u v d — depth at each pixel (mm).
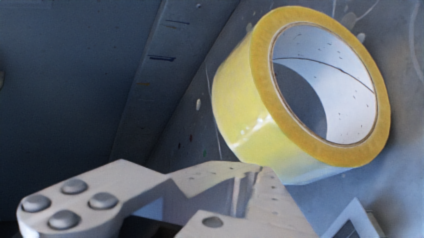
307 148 179
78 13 378
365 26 221
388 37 205
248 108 181
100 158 798
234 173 121
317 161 183
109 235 69
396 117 210
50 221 63
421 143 196
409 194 208
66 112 589
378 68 217
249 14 360
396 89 207
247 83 174
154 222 82
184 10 377
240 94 182
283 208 102
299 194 312
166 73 495
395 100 209
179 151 595
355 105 223
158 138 693
